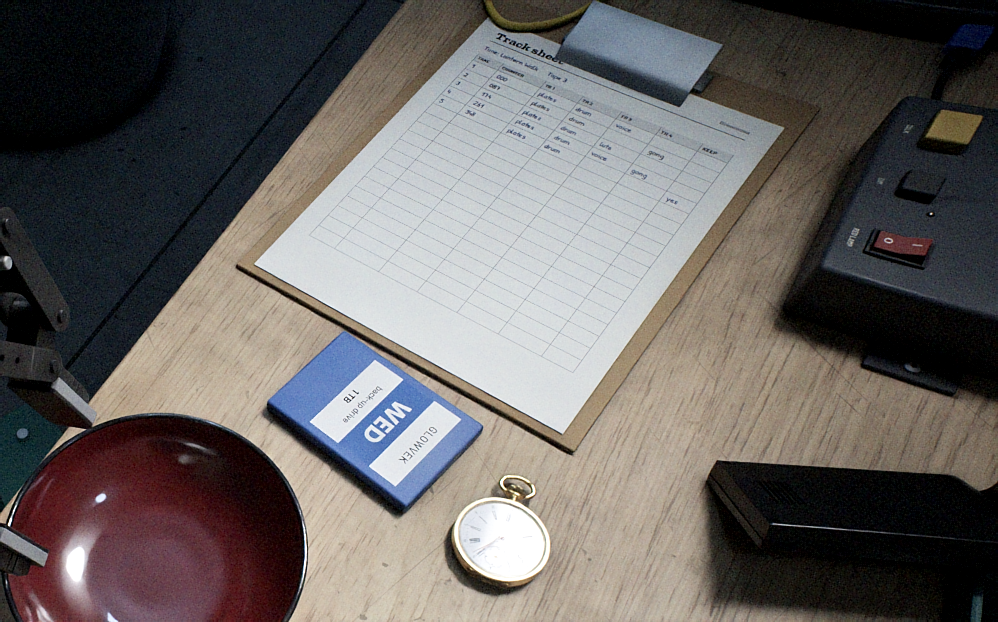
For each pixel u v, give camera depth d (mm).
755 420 554
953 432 545
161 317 617
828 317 576
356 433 553
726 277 607
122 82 1728
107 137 1790
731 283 604
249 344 602
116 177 1737
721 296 599
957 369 561
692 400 563
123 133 1793
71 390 385
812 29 713
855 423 550
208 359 598
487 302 602
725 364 574
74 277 1623
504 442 556
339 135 691
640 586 508
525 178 653
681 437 551
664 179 645
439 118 687
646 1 742
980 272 546
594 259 614
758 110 672
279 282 621
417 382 569
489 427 561
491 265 617
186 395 585
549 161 659
